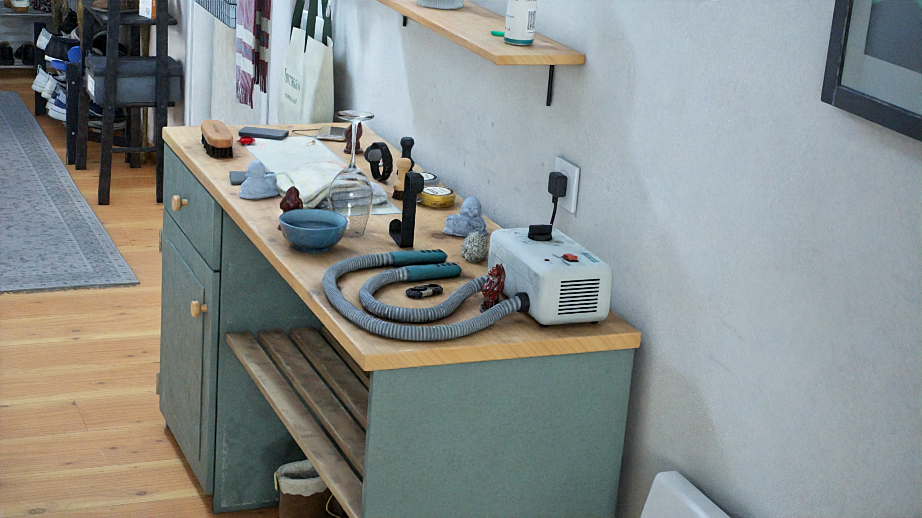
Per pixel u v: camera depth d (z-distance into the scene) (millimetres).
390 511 2563
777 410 2314
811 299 2223
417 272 2772
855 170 2116
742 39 2347
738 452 2416
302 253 2880
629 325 2655
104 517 3429
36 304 4588
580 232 2859
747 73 2340
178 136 3589
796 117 2233
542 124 2979
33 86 6443
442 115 3427
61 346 4308
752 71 2328
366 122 3874
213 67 5463
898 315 2050
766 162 2307
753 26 2319
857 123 2107
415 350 2479
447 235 3046
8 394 3989
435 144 3472
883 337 2080
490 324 2594
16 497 3484
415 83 3562
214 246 3288
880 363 2089
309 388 3111
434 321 2604
